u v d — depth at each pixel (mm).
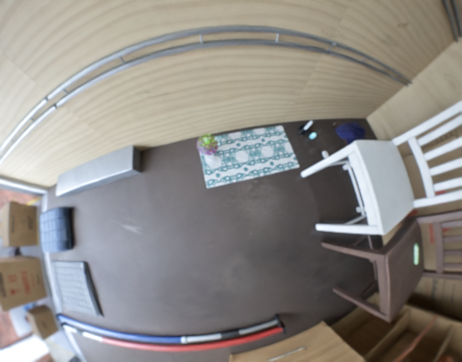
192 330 579
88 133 532
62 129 412
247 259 717
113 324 527
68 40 139
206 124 813
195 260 706
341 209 808
